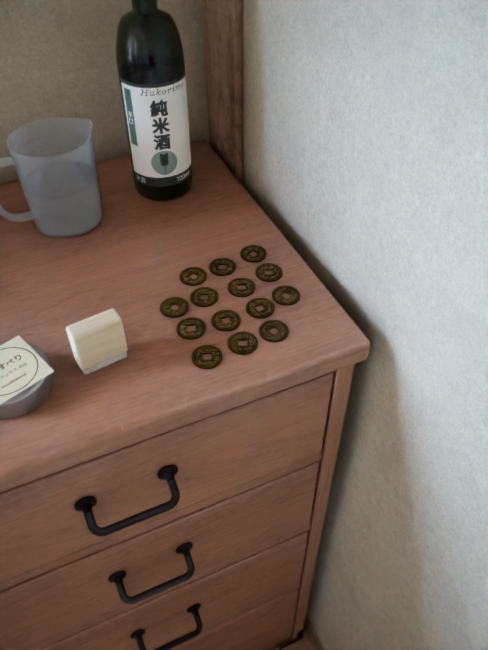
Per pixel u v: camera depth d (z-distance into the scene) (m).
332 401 0.672
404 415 0.638
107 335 0.559
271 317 0.632
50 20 0.721
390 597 0.820
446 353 0.536
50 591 0.685
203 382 0.571
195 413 0.561
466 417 0.537
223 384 0.569
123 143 0.862
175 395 0.560
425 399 0.591
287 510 0.808
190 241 0.722
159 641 0.924
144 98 0.679
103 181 0.813
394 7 0.466
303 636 1.240
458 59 0.421
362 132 0.555
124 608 0.800
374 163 0.552
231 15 0.712
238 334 0.612
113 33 0.760
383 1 0.475
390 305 0.599
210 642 1.024
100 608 0.766
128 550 0.698
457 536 0.611
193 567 0.740
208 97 0.863
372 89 0.522
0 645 0.719
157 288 0.663
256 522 0.792
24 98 0.766
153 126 0.702
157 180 0.753
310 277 0.676
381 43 0.493
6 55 0.726
